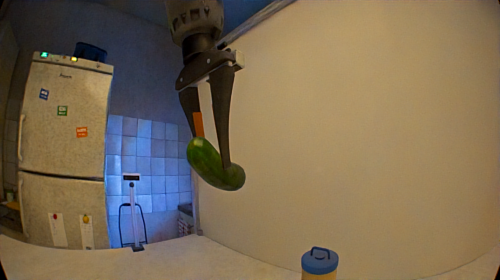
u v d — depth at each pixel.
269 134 0.629
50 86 0.393
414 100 0.304
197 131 0.272
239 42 0.785
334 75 0.475
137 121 1.343
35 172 0.317
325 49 0.497
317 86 0.513
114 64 1.174
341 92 0.458
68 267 0.245
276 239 0.568
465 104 0.173
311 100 0.525
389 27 0.346
